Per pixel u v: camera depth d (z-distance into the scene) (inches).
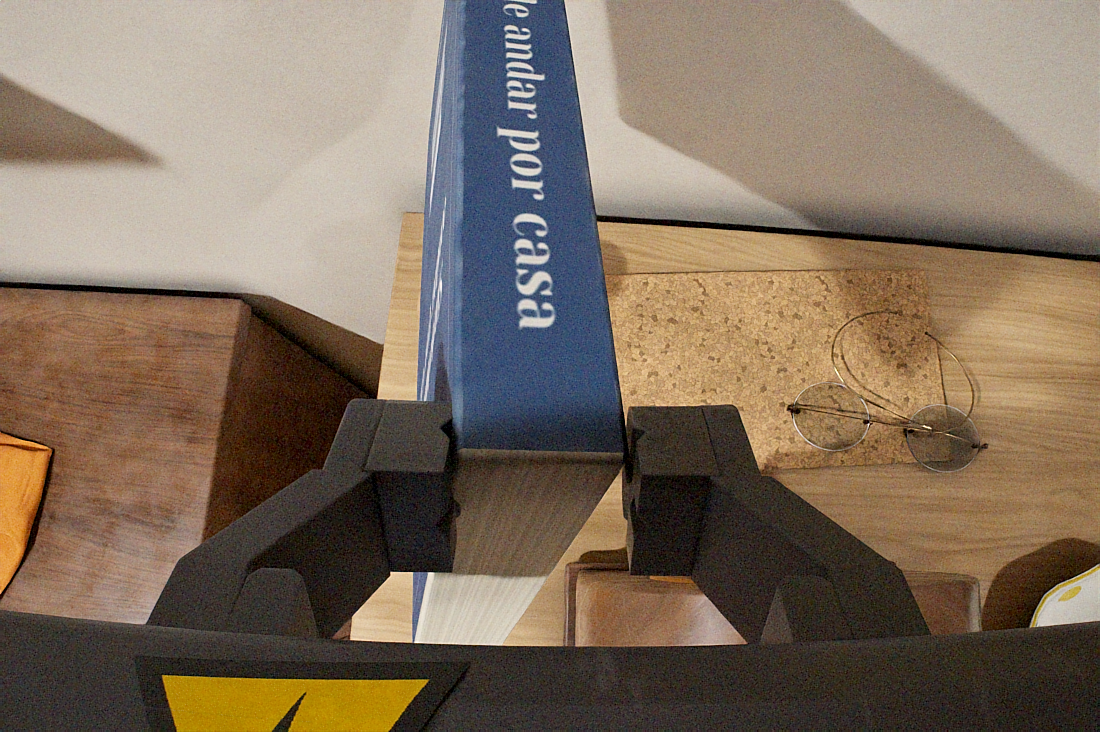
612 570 17.44
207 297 32.85
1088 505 18.25
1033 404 19.00
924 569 18.02
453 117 5.49
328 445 43.14
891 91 14.58
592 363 4.11
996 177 17.42
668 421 3.83
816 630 2.62
